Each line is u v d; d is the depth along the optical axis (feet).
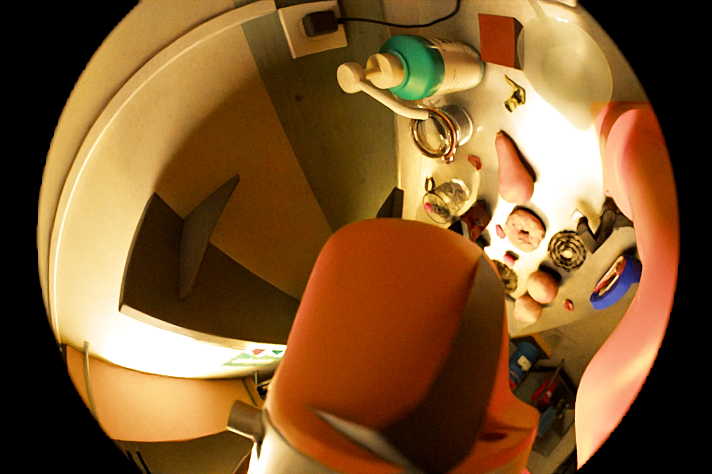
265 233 1.095
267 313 1.019
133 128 0.251
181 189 0.587
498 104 0.616
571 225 0.559
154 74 0.180
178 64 0.238
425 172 1.521
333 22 0.395
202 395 1.539
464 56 0.436
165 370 1.097
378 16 0.483
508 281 1.220
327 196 1.215
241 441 2.038
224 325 0.571
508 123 0.641
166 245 0.462
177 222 0.597
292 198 1.058
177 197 0.590
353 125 0.953
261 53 0.428
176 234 0.557
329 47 0.533
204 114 0.469
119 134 0.203
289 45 0.452
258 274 1.283
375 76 0.486
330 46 0.531
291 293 1.733
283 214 1.093
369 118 0.974
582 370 1.679
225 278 0.807
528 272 1.013
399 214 0.210
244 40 0.342
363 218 1.625
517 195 0.686
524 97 0.451
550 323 0.894
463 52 0.430
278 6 0.279
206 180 0.658
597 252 0.412
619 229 0.240
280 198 1.006
